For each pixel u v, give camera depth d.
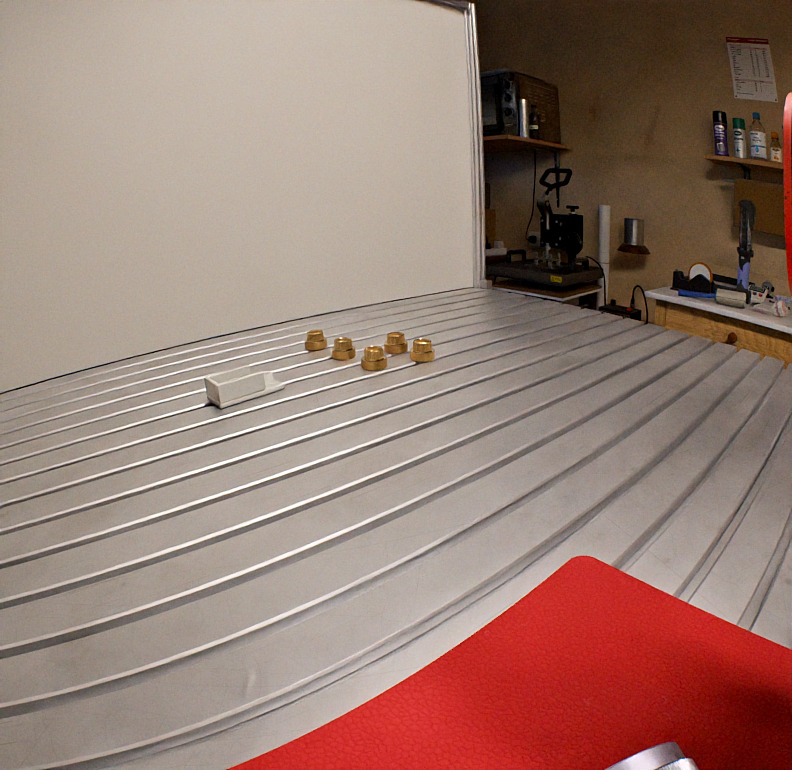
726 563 0.240
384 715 0.174
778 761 0.103
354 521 0.317
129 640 0.206
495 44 2.309
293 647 0.215
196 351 0.691
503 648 0.207
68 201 0.555
